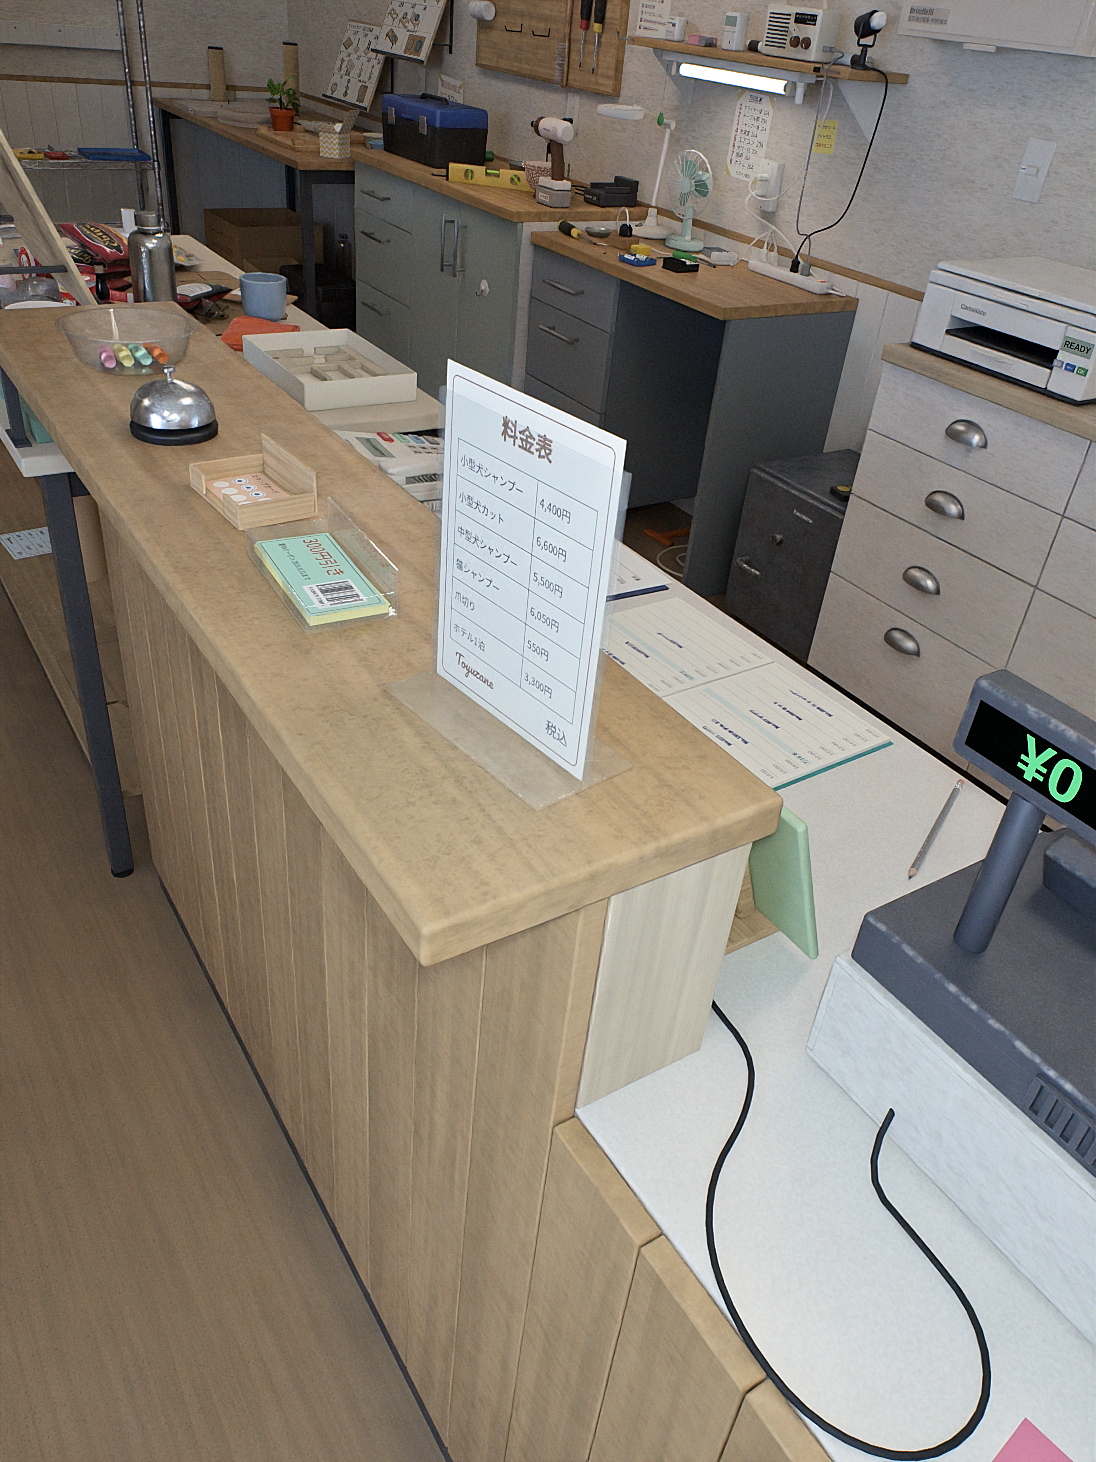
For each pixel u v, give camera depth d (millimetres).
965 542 2229
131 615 1548
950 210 2569
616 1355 751
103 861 2015
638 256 2971
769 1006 852
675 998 748
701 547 3015
